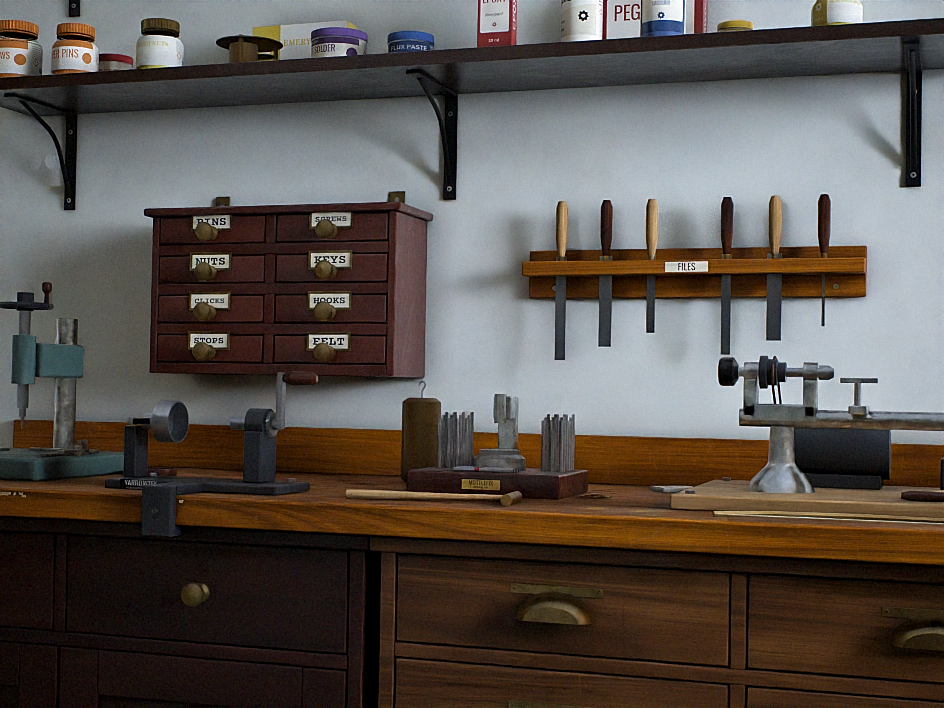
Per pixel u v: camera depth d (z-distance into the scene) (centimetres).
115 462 210.0
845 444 178.5
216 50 232.1
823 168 200.8
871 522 151.8
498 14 198.7
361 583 167.0
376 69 202.4
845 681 149.3
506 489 177.9
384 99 222.4
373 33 223.4
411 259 212.9
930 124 196.4
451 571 163.5
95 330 237.9
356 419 222.4
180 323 218.0
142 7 236.8
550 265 207.7
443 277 218.5
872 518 154.7
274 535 169.5
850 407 165.4
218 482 178.8
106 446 234.6
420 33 202.5
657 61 194.5
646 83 208.4
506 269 215.3
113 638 177.4
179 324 217.9
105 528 176.8
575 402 211.2
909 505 155.4
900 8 198.1
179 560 174.8
